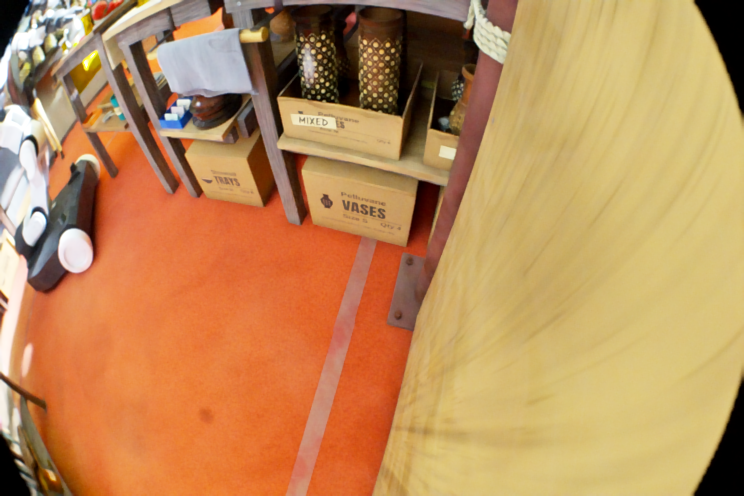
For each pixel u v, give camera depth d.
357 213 0.819
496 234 0.199
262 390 0.689
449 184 0.454
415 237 0.900
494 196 0.223
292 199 0.822
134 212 0.976
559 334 0.086
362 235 0.899
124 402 0.623
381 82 0.498
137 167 1.111
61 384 0.584
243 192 0.913
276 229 0.919
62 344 0.670
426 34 0.927
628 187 0.056
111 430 0.563
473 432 0.141
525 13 0.158
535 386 0.092
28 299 0.734
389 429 0.646
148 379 0.673
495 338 0.154
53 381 0.575
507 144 0.202
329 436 0.638
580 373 0.065
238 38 0.359
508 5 0.200
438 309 0.411
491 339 0.161
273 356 0.733
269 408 0.667
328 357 0.734
